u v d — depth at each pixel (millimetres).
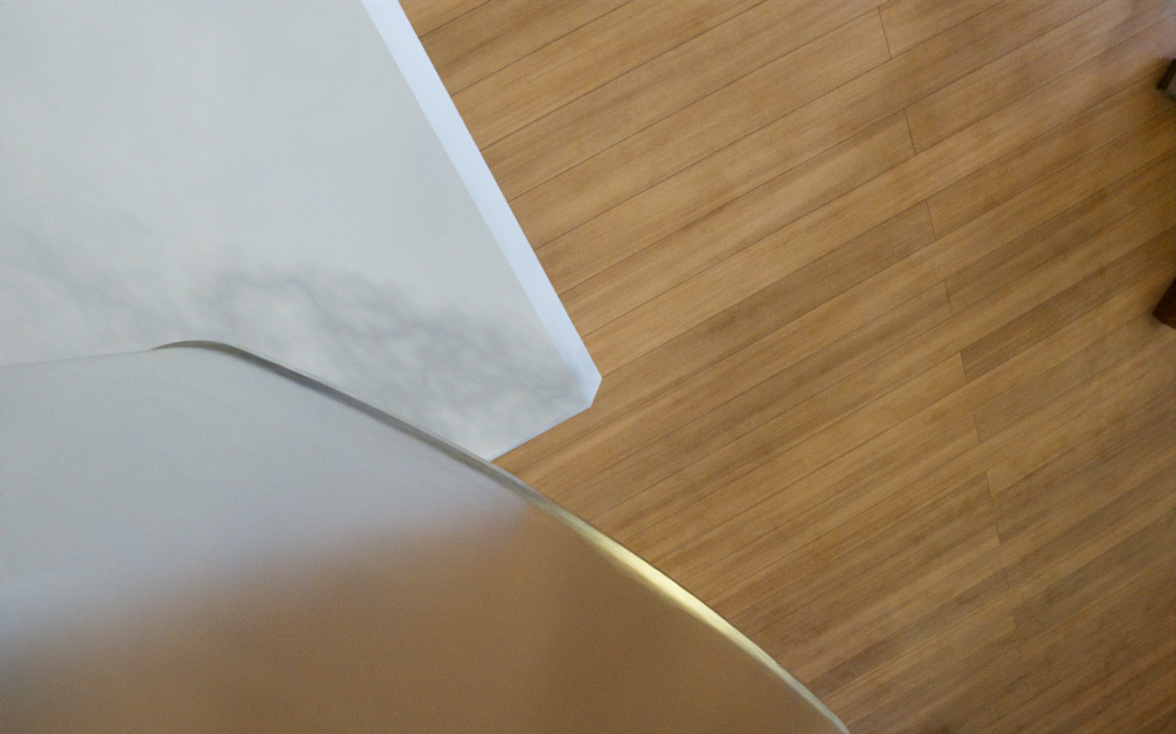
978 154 1040
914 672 1523
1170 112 1094
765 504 1214
